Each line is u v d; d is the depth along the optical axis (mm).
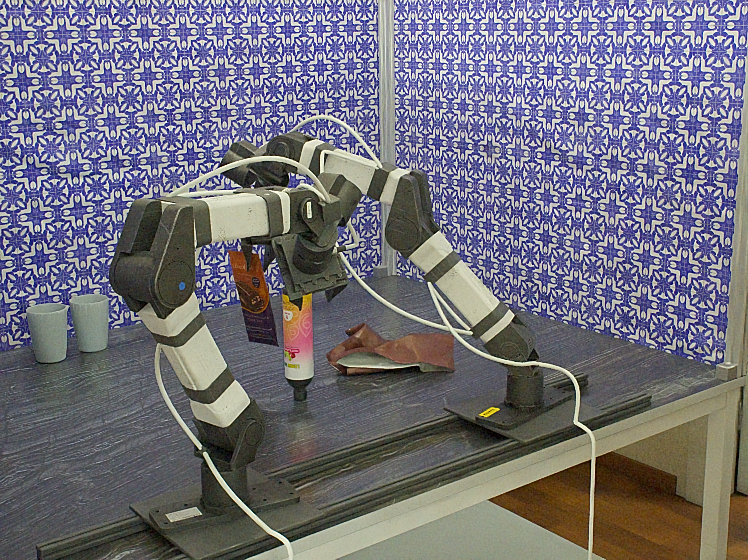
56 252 2282
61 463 1676
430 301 2580
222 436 1408
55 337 2148
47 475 1633
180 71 2382
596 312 2304
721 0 1942
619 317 2254
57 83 2216
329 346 2242
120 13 2272
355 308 2529
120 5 2268
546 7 2277
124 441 1758
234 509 1419
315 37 2586
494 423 1717
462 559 2397
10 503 1542
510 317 1765
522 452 1687
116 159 2327
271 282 2640
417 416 1844
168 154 2401
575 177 2289
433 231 1793
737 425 3169
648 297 2184
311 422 1825
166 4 2332
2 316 2236
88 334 2212
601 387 1972
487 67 2448
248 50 2478
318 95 2622
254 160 1323
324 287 1586
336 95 2656
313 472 1618
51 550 1372
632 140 2152
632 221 2185
